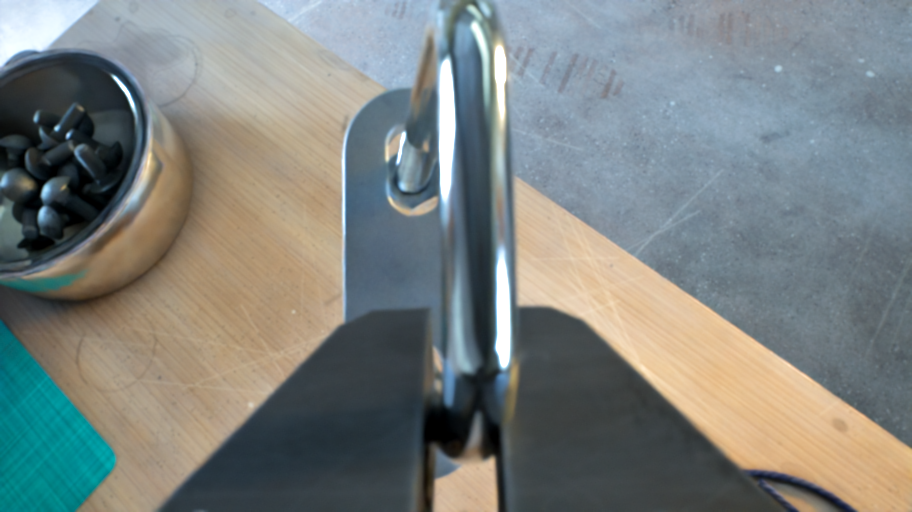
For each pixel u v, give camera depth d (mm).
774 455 468
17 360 574
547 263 540
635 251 1367
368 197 182
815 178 1369
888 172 1352
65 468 534
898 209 1323
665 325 510
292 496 74
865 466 457
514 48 1581
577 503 72
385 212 182
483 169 82
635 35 1549
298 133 617
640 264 529
